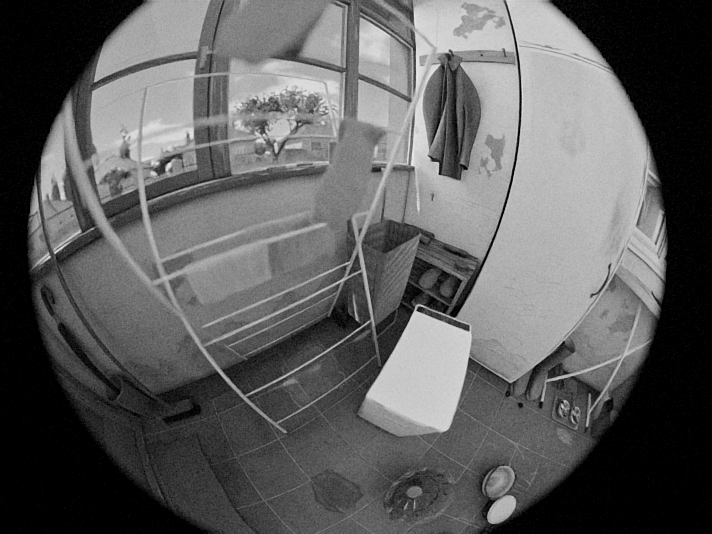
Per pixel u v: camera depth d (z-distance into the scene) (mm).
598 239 187
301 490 240
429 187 1036
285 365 813
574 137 172
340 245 953
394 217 1196
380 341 981
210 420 430
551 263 366
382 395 363
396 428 414
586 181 189
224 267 290
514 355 519
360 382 754
